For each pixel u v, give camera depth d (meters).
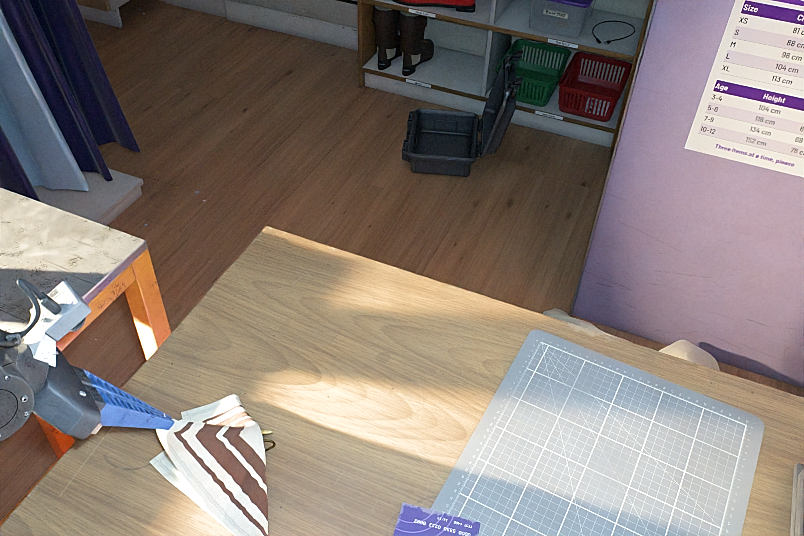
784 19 1.504
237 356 0.949
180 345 0.959
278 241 1.111
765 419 0.900
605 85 3.047
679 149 1.774
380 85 3.167
